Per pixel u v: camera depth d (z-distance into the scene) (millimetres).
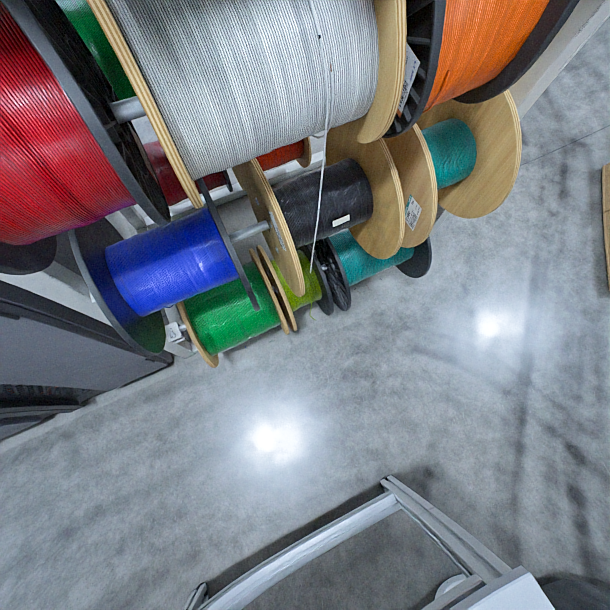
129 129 512
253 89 397
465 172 874
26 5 311
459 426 1379
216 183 1413
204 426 1369
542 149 1821
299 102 429
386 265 1262
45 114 350
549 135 1848
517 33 472
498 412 1398
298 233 790
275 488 1302
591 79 1947
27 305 680
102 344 918
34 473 1319
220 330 1104
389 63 417
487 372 1449
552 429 1381
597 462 1352
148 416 1379
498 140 780
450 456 1344
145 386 1416
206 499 1288
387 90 441
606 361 1471
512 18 454
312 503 1287
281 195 778
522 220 1686
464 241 1646
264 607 1195
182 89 374
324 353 1467
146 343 732
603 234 1662
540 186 1749
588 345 1491
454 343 1487
